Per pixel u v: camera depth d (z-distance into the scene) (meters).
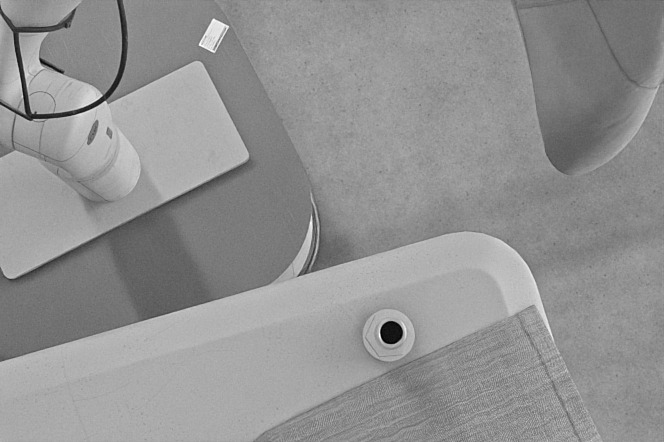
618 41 1.056
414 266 1.027
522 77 1.809
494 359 1.005
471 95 1.805
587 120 1.193
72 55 1.509
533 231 1.771
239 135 1.481
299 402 1.003
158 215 1.476
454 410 0.999
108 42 1.512
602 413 1.728
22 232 1.463
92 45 1.511
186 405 1.003
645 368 1.738
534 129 1.796
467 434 0.996
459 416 0.998
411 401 1.000
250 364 1.009
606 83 1.122
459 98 1.804
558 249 1.767
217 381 1.006
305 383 1.006
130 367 1.009
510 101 1.803
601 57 1.098
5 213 1.467
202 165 1.475
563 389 1.007
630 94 1.128
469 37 1.820
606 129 1.198
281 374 1.007
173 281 1.463
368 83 1.809
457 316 1.014
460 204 1.778
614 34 1.054
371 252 1.768
